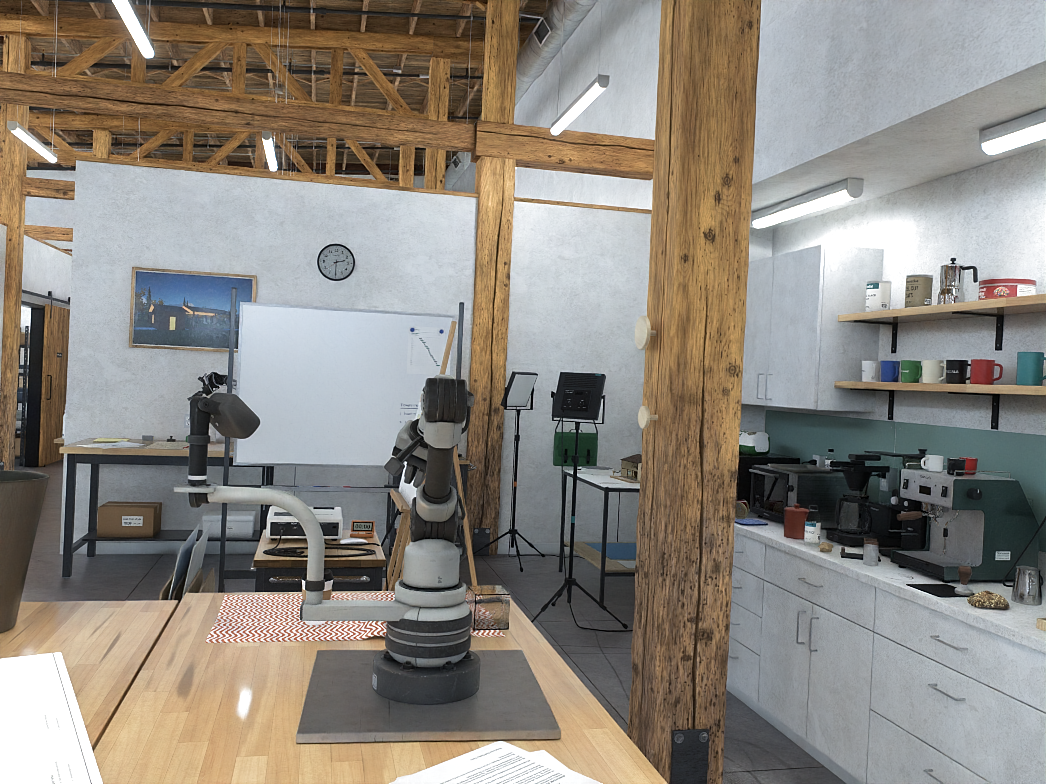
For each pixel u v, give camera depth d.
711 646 3.316
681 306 3.262
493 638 1.824
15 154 10.499
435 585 1.440
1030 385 3.145
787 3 5.733
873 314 3.906
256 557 3.280
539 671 1.632
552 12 8.627
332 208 7.209
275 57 11.228
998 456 3.480
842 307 4.203
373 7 11.254
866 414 4.322
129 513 6.468
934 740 2.854
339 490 5.058
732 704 4.240
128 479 6.901
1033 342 3.336
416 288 7.375
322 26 11.375
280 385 5.052
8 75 6.682
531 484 7.631
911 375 3.766
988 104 2.888
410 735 1.292
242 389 5.006
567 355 7.681
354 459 5.154
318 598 1.418
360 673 1.530
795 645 3.683
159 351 6.934
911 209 4.060
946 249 3.821
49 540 7.285
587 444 7.628
